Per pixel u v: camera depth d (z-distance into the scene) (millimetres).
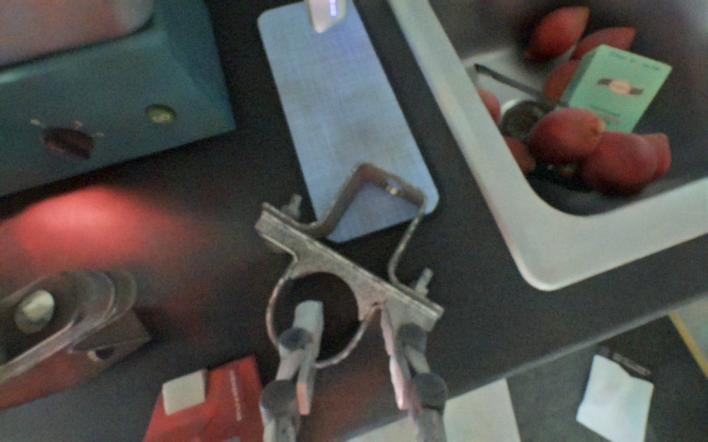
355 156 250
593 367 1013
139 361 206
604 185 325
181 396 165
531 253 224
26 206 241
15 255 229
